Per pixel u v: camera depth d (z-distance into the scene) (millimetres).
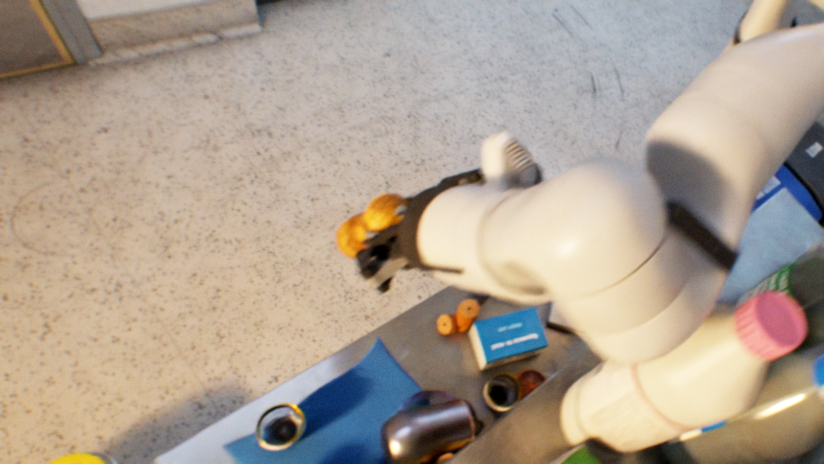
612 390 367
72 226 1518
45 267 1449
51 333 1388
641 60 2886
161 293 1524
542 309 953
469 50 2433
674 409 315
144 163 1671
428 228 354
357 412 763
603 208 214
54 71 1697
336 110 2022
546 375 898
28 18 1543
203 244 1626
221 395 1465
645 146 287
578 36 2778
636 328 238
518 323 869
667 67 2946
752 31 432
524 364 893
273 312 1612
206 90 1862
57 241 1487
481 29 2527
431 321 867
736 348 284
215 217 1676
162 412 1398
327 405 753
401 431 697
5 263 1420
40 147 1581
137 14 1735
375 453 748
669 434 352
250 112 1886
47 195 1530
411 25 2369
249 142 1833
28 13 1533
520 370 885
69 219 1523
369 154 1988
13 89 1627
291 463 706
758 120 264
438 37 2398
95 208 1561
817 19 3922
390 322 841
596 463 391
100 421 1343
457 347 863
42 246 1468
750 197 268
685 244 250
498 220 283
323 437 733
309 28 2152
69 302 1433
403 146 2060
